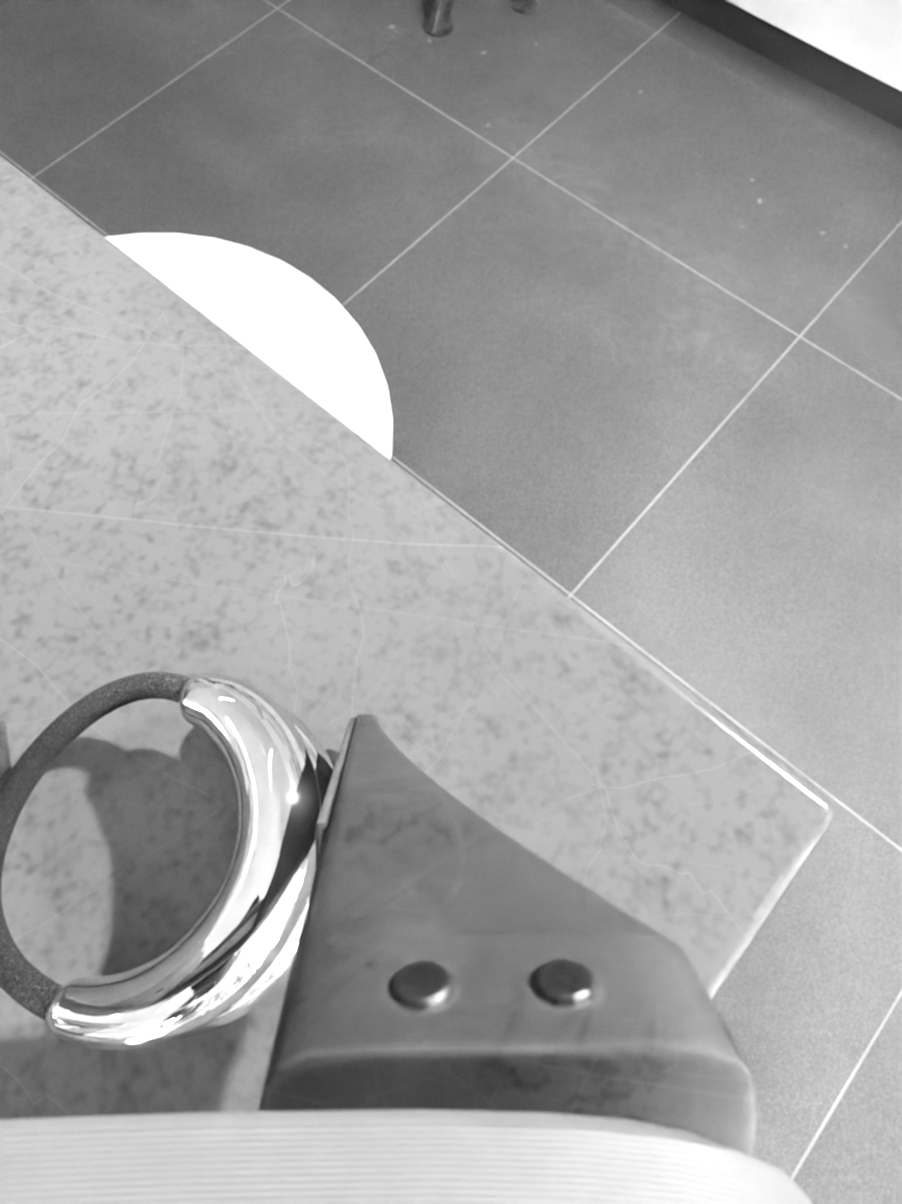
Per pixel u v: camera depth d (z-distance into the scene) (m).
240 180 1.439
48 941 0.131
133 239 0.539
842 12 1.358
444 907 0.069
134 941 0.131
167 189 1.430
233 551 0.157
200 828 0.137
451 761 0.142
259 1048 0.125
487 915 0.068
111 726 0.144
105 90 1.520
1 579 0.154
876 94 1.477
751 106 1.513
